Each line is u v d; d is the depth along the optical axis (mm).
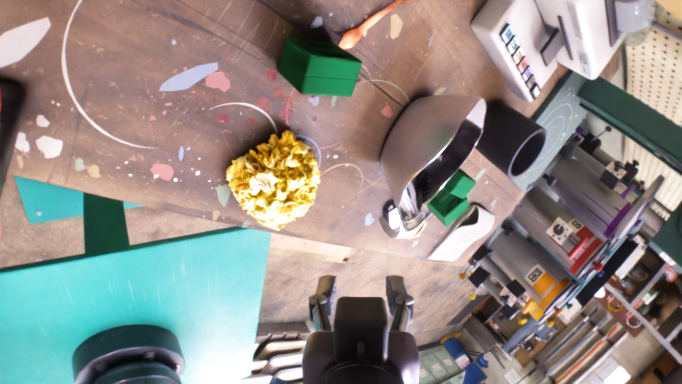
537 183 1007
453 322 5208
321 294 238
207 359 715
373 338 145
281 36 298
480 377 5143
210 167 343
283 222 378
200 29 257
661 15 468
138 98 263
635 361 4100
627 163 1007
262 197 343
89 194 788
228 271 578
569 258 885
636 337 4183
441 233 715
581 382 4583
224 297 615
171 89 274
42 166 246
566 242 891
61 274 403
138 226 1371
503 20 371
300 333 2495
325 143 404
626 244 1332
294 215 384
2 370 424
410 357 153
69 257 405
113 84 245
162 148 302
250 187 343
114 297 477
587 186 932
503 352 5384
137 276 479
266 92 325
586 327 4700
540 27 412
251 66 301
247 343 757
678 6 50
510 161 481
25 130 222
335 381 131
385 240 610
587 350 4601
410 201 461
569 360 4734
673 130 515
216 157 339
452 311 4750
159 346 534
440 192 587
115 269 449
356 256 2419
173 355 565
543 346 5040
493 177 690
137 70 250
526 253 1018
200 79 283
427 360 4804
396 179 423
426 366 4640
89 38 215
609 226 879
